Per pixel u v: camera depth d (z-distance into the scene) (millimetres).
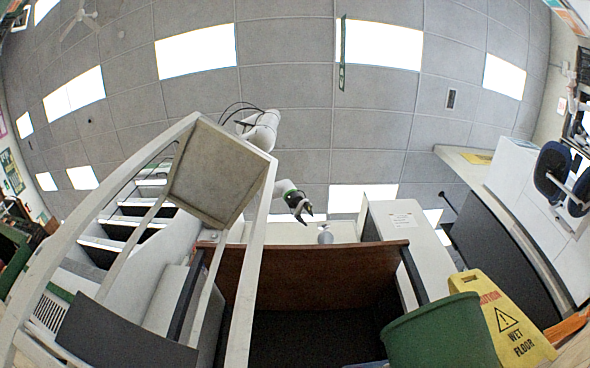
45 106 2170
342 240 1956
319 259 1023
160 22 1915
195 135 691
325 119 2836
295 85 2566
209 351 1005
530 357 280
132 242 580
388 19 2023
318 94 2637
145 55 2153
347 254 1005
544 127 2357
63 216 4025
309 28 2147
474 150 2914
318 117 2819
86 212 227
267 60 2375
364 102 2689
